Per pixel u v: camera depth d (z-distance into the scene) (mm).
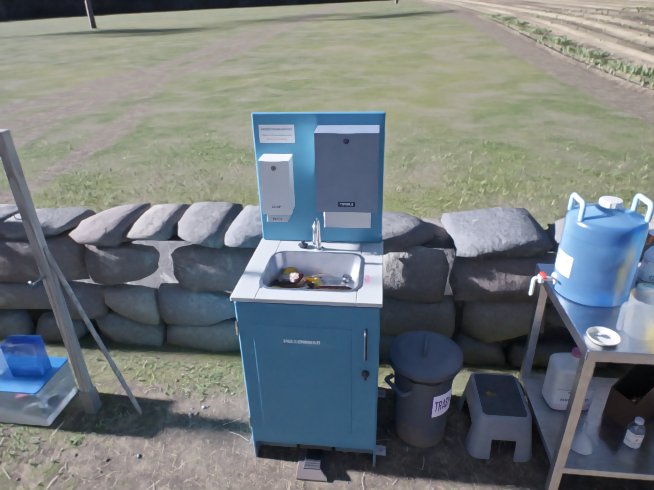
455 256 2429
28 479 2060
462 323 2642
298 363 1831
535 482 1980
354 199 1874
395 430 2220
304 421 1969
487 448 2070
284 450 2161
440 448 2147
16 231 2628
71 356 2238
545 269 2006
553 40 16747
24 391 2238
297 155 1962
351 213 1924
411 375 1930
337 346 1770
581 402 1662
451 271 2468
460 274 2444
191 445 2201
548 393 2087
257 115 1906
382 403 2404
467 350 2606
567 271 1763
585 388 1633
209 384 2564
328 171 1834
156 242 2644
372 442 1981
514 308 2456
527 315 2469
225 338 2767
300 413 1951
